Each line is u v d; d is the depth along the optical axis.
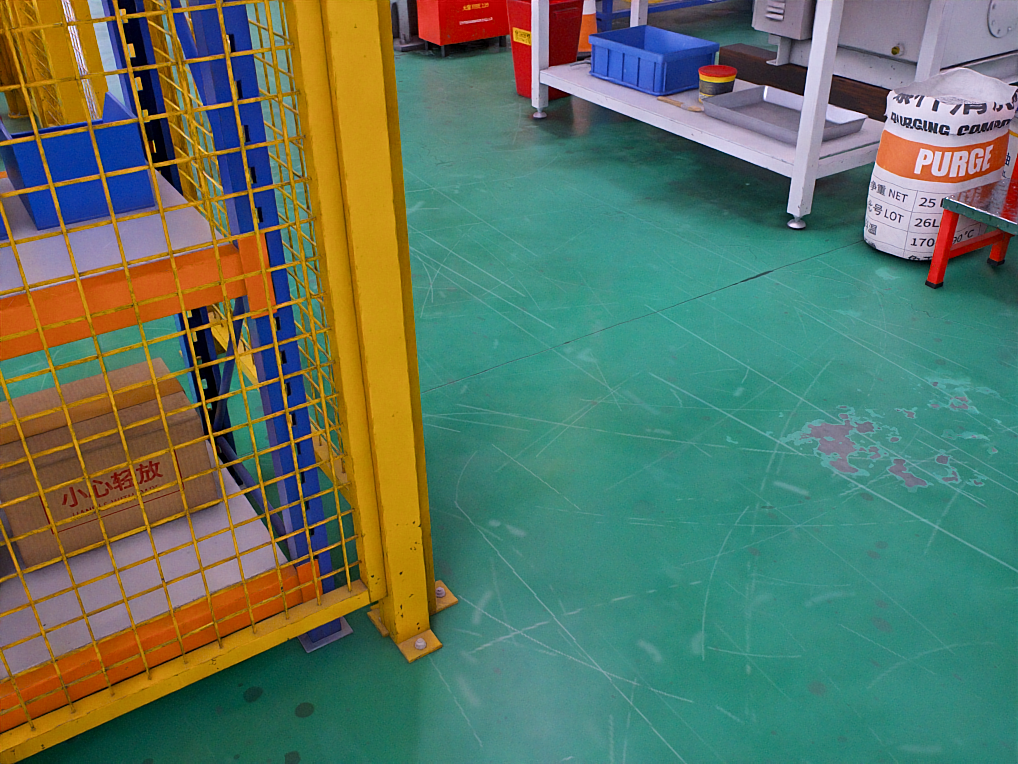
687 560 1.689
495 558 1.700
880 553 1.698
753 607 1.592
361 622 1.575
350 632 1.551
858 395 2.131
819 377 2.196
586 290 2.585
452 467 1.927
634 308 2.494
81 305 1.094
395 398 1.299
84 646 1.239
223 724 1.408
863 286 2.584
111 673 1.347
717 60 4.660
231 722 1.410
